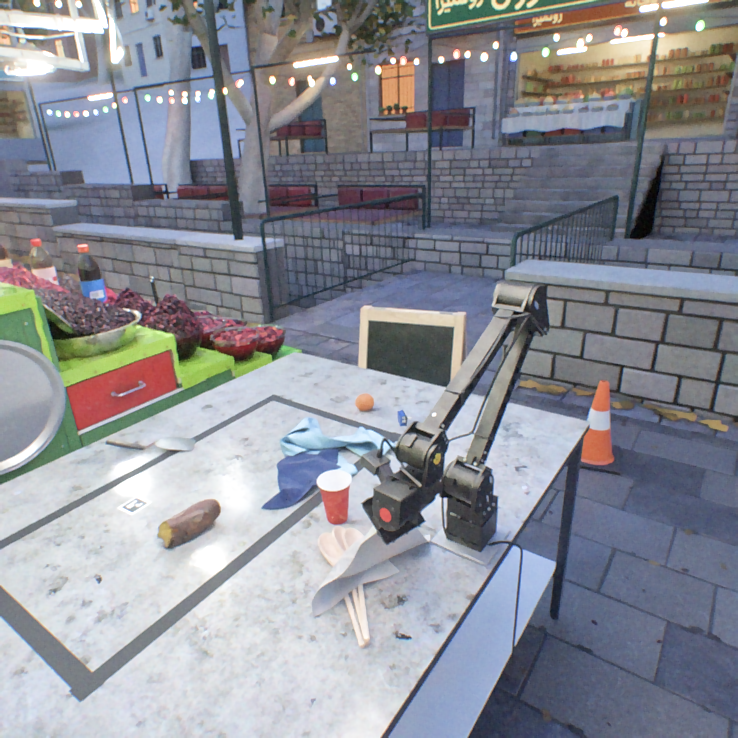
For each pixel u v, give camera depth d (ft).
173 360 6.925
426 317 8.038
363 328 8.441
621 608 6.454
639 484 8.741
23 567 3.783
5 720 2.748
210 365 7.404
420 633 3.140
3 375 5.261
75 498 4.531
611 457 9.339
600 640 6.054
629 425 10.563
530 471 4.638
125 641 3.169
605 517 8.017
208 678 2.924
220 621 3.278
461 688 4.789
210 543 3.940
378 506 2.959
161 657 3.058
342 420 5.645
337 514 4.021
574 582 6.870
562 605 6.531
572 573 7.003
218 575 3.636
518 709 5.355
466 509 3.648
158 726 2.688
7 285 5.616
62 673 2.986
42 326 5.514
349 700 2.776
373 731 2.623
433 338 8.065
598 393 9.000
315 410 5.887
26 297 5.325
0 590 3.586
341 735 2.612
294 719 2.694
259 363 8.165
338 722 2.671
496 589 5.835
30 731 2.690
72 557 3.858
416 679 2.870
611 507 8.229
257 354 8.381
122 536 4.051
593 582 6.847
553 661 5.835
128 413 6.523
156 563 3.768
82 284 7.019
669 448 9.715
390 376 6.682
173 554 3.846
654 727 5.142
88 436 6.154
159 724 2.698
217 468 4.878
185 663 3.016
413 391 6.247
